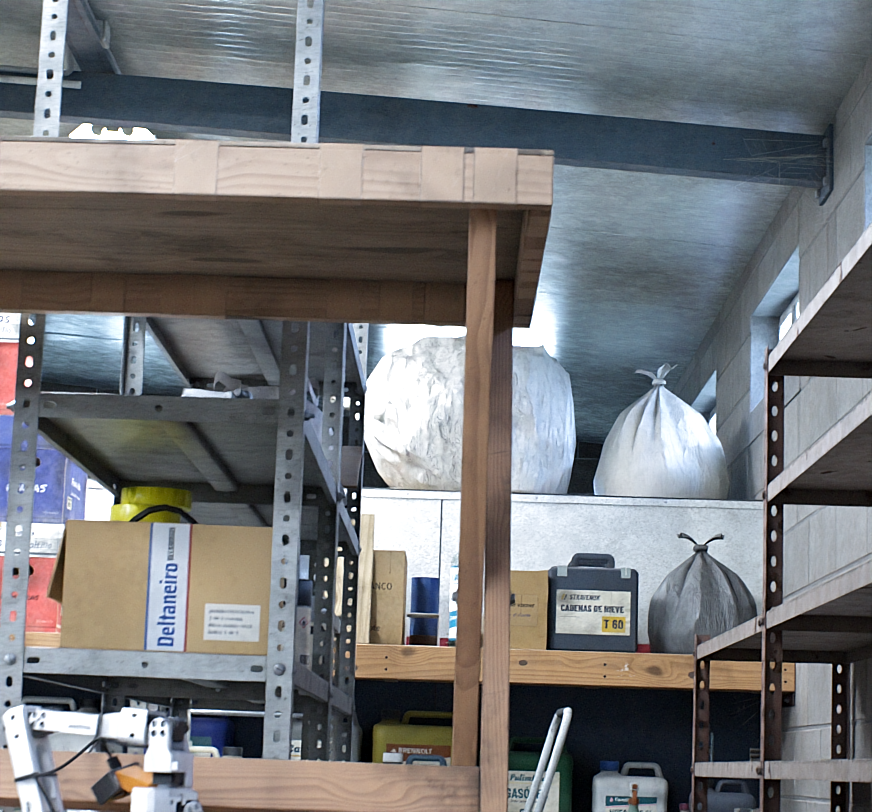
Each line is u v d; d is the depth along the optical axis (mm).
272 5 5356
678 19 5122
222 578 2852
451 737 6360
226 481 3580
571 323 8687
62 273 2821
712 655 5191
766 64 5362
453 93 5896
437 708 6641
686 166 5738
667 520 6731
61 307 2813
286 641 2784
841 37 5107
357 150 2215
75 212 2511
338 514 3742
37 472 6223
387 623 6189
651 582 6698
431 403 6932
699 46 5291
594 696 6640
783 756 6216
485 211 2242
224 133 5818
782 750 6239
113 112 5787
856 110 5365
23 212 2518
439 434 6919
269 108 5782
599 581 6168
